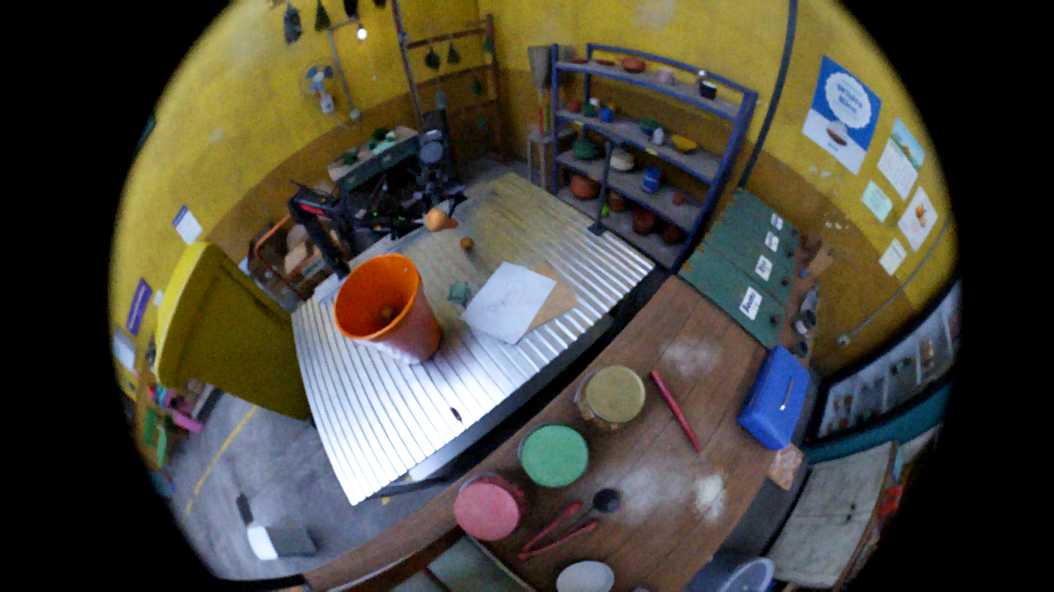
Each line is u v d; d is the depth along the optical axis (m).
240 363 0.693
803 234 1.029
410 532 0.394
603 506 0.392
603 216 2.021
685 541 0.354
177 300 0.315
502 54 1.812
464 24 1.545
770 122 0.688
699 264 0.752
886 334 0.592
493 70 1.861
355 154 1.557
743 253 0.777
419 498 1.104
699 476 0.441
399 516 1.027
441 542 0.287
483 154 2.930
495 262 0.985
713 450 0.470
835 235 0.821
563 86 1.611
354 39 1.046
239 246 1.343
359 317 0.668
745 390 0.538
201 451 0.796
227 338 0.614
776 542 0.608
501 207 1.160
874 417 0.426
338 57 1.080
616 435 0.520
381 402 0.710
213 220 0.980
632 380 0.444
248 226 1.348
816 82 0.415
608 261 0.963
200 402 0.973
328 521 0.915
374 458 0.602
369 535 0.922
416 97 1.585
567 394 0.580
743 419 0.467
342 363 0.770
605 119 1.416
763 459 0.425
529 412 1.389
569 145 2.153
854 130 0.381
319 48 0.888
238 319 0.684
